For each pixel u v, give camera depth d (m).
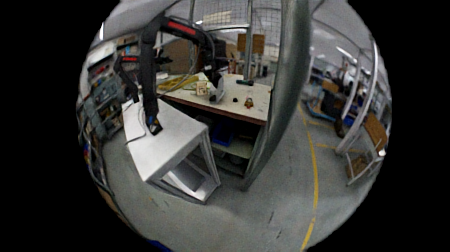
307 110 2.327
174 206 0.538
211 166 0.524
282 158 1.163
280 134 0.288
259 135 0.538
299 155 1.171
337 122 1.465
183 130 0.346
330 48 1.886
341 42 0.941
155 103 0.275
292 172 0.958
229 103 0.558
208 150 0.455
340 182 0.534
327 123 1.812
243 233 0.372
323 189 0.600
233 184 0.883
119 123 1.218
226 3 1.063
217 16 0.690
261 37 1.607
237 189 0.832
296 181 0.837
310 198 0.575
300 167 0.998
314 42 2.239
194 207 0.595
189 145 0.313
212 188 0.726
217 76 0.416
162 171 0.213
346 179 0.500
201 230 0.366
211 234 0.342
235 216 0.557
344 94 1.690
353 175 0.422
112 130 0.972
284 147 1.326
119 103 1.305
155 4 0.466
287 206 0.585
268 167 1.064
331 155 1.027
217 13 0.670
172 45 1.825
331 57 2.986
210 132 0.950
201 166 1.047
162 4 0.571
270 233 0.328
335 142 1.250
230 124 0.980
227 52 3.970
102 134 0.712
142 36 0.134
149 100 0.257
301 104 2.621
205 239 0.268
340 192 0.390
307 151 1.210
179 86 0.760
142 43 0.155
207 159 0.477
